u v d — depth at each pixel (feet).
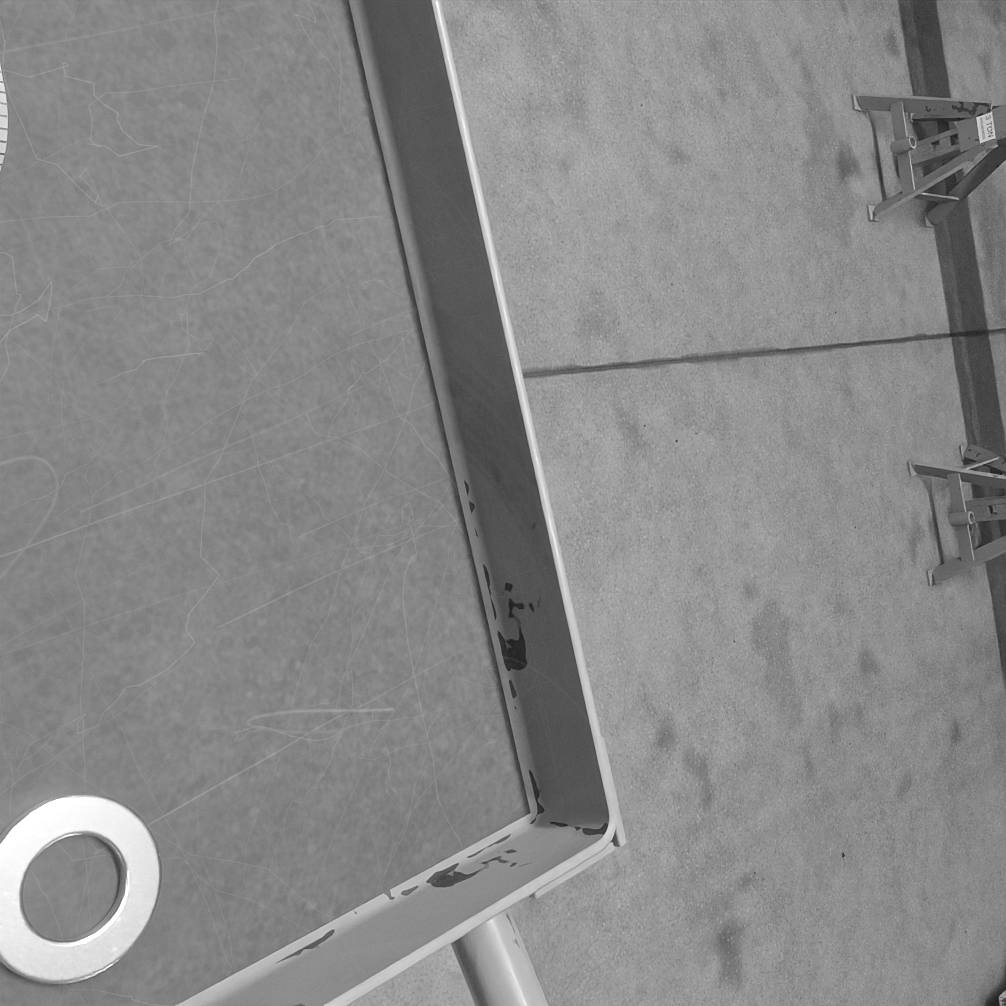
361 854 1.232
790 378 6.637
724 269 6.317
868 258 7.318
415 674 1.300
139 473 1.107
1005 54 8.936
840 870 6.544
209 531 1.149
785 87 6.870
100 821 1.039
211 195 1.183
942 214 7.754
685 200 6.145
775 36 6.849
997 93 8.777
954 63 8.349
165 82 1.160
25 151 1.061
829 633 6.672
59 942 1.006
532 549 1.312
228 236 1.192
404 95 1.306
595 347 5.587
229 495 1.167
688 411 6.007
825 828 6.483
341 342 1.273
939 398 7.761
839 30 7.336
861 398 7.118
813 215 6.945
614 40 5.880
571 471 5.406
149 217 1.136
